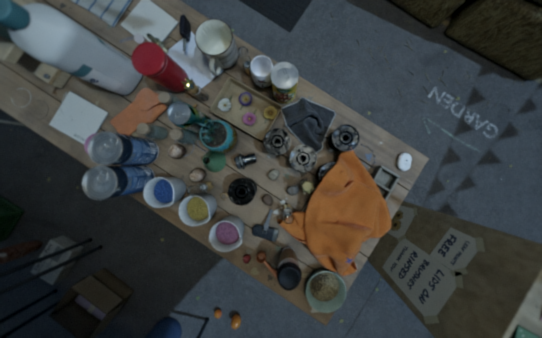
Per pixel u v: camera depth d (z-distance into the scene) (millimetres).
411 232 759
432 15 1240
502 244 482
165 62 385
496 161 1292
